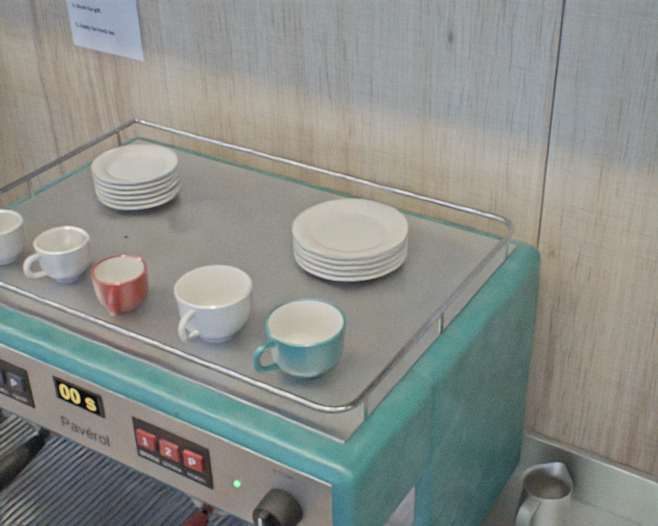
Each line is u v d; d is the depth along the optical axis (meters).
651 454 1.435
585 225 1.314
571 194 1.303
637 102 1.198
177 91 1.590
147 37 1.569
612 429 1.451
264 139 1.541
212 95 1.555
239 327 1.105
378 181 1.462
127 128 1.693
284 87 1.471
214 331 1.091
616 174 1.256
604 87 1.211
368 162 1.455
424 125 1.373
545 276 1.386
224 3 1.457
